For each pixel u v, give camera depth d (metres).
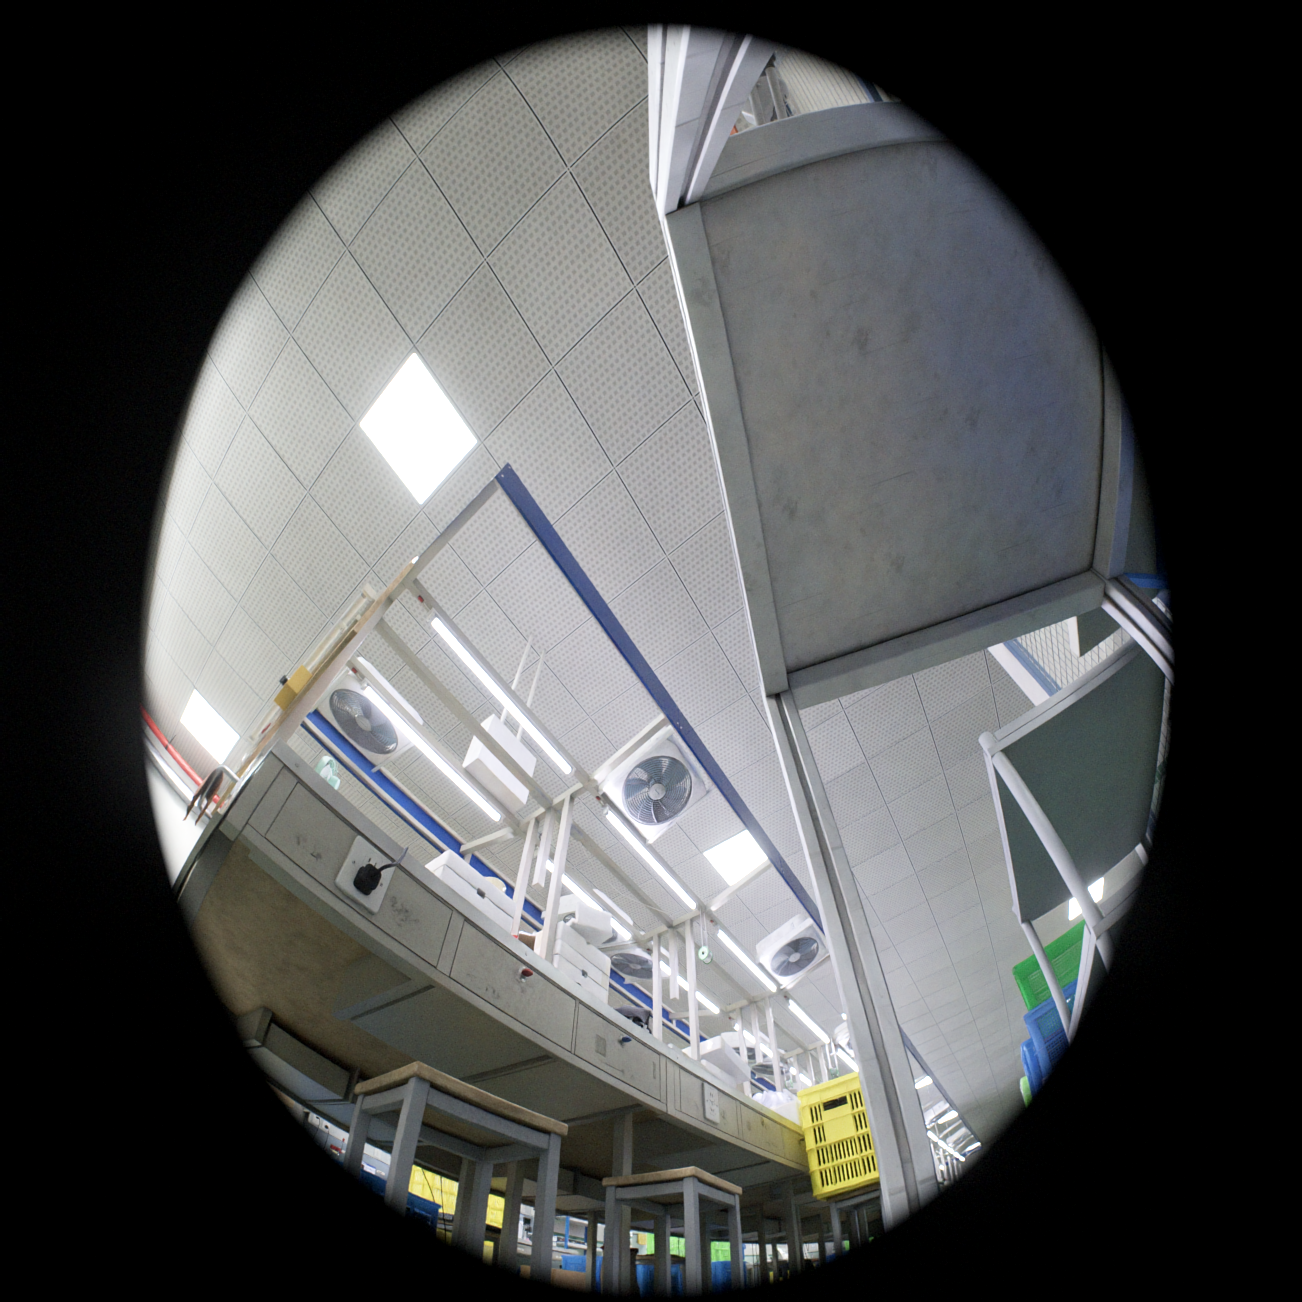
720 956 5.569
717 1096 1.330
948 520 0.588
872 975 0.380
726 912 5.108
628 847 4.554
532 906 3.118
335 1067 1.323
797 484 0.568
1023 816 0.919
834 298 0.471
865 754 3.996
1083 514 0.577
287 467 2.775
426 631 3.380
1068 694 0.789
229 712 3.750
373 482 2.855
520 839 4.490
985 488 0.566
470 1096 0.620
